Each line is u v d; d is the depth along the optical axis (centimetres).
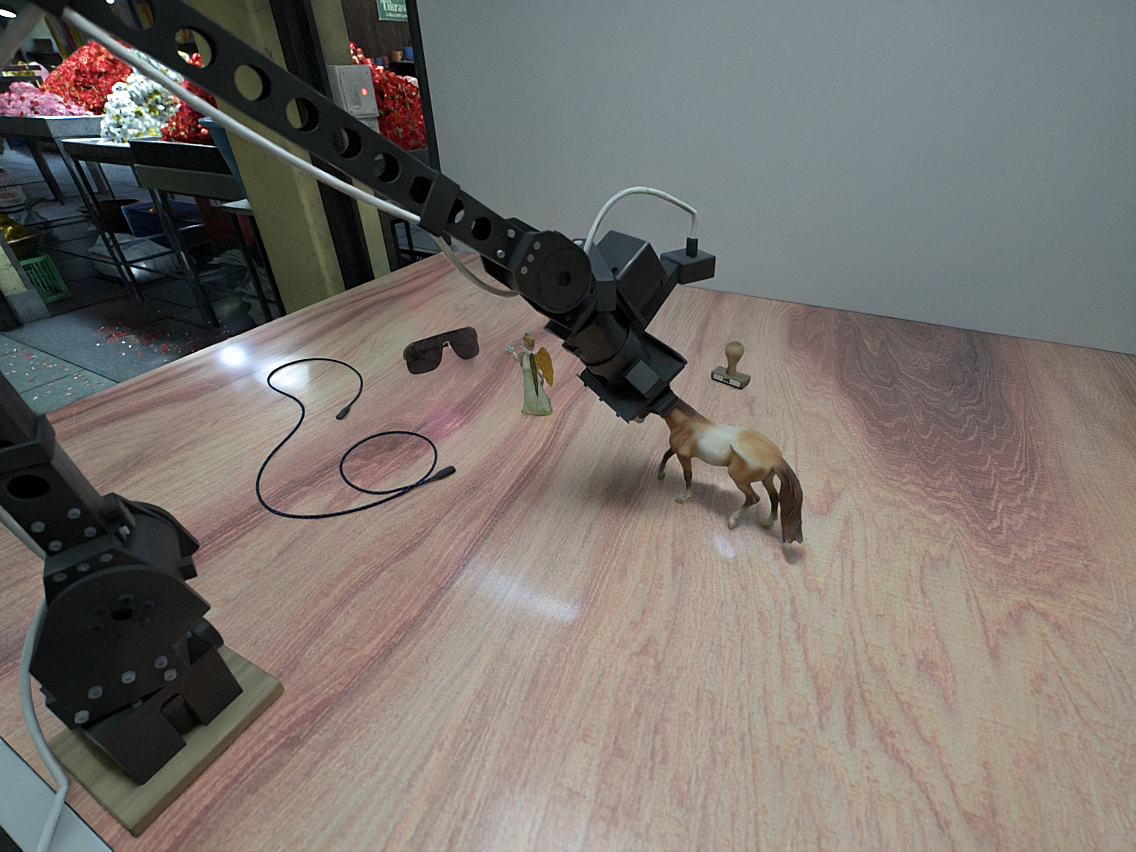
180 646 41.1
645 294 53.1
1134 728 45.2
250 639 53.3
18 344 286.9
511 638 53.0
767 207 117.4
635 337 55.7
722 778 42.4
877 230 110.1
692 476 73.3
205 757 43.0
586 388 93.3
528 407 86.2
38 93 305.5
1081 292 100.1
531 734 45.4
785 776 42.5
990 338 107.7
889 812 40.4
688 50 109.7
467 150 144.3
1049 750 43.8
